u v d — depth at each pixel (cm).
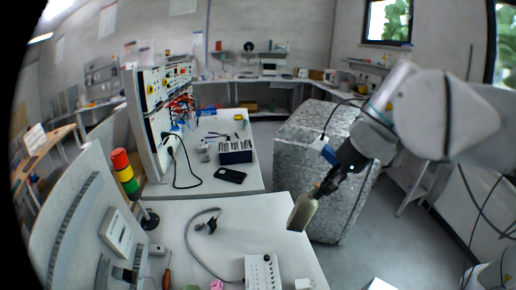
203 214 59.7
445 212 135.8
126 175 37.6
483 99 9.9
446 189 137.8
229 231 55.4
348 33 294.6
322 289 40.3
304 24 322.9
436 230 142.1
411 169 201.0
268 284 38.1
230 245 50.6
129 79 44.7
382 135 29.8
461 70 113.4
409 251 124.9
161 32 242.1
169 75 73.2
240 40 307.7
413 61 175.0
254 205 67.6
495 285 9.3
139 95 51.3
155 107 62.8
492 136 9.5
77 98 177.5
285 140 101.2
